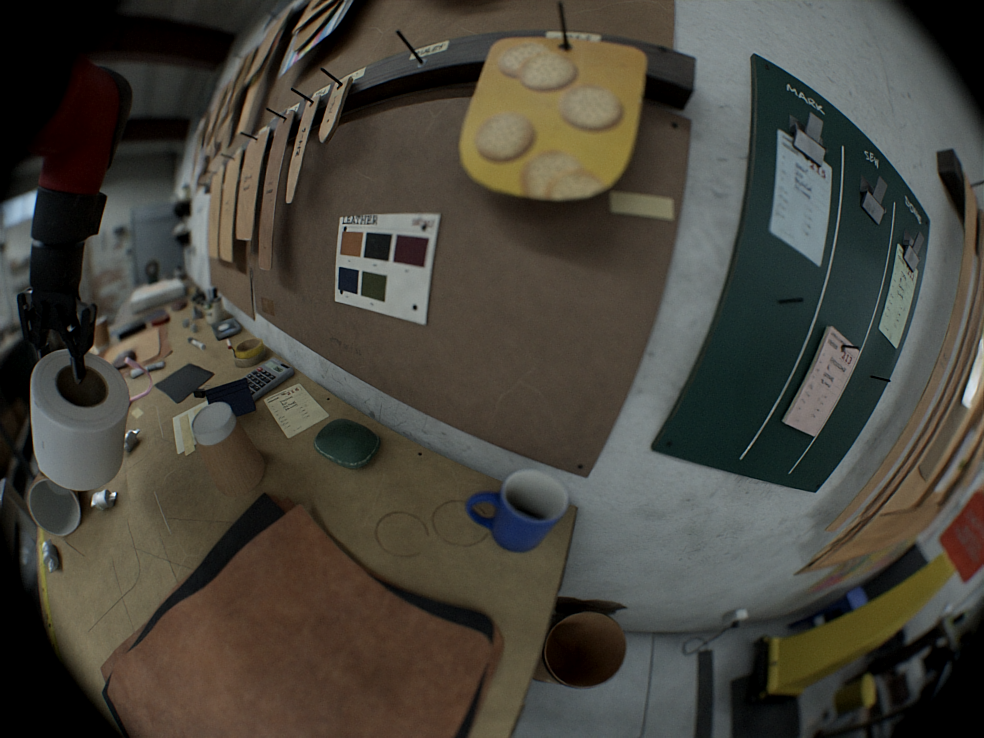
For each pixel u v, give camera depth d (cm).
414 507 31.4
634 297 26.2
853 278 12.0
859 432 15.9
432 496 34.0
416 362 38.3
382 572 21.3
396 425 46.4
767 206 15.5
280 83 22.9
